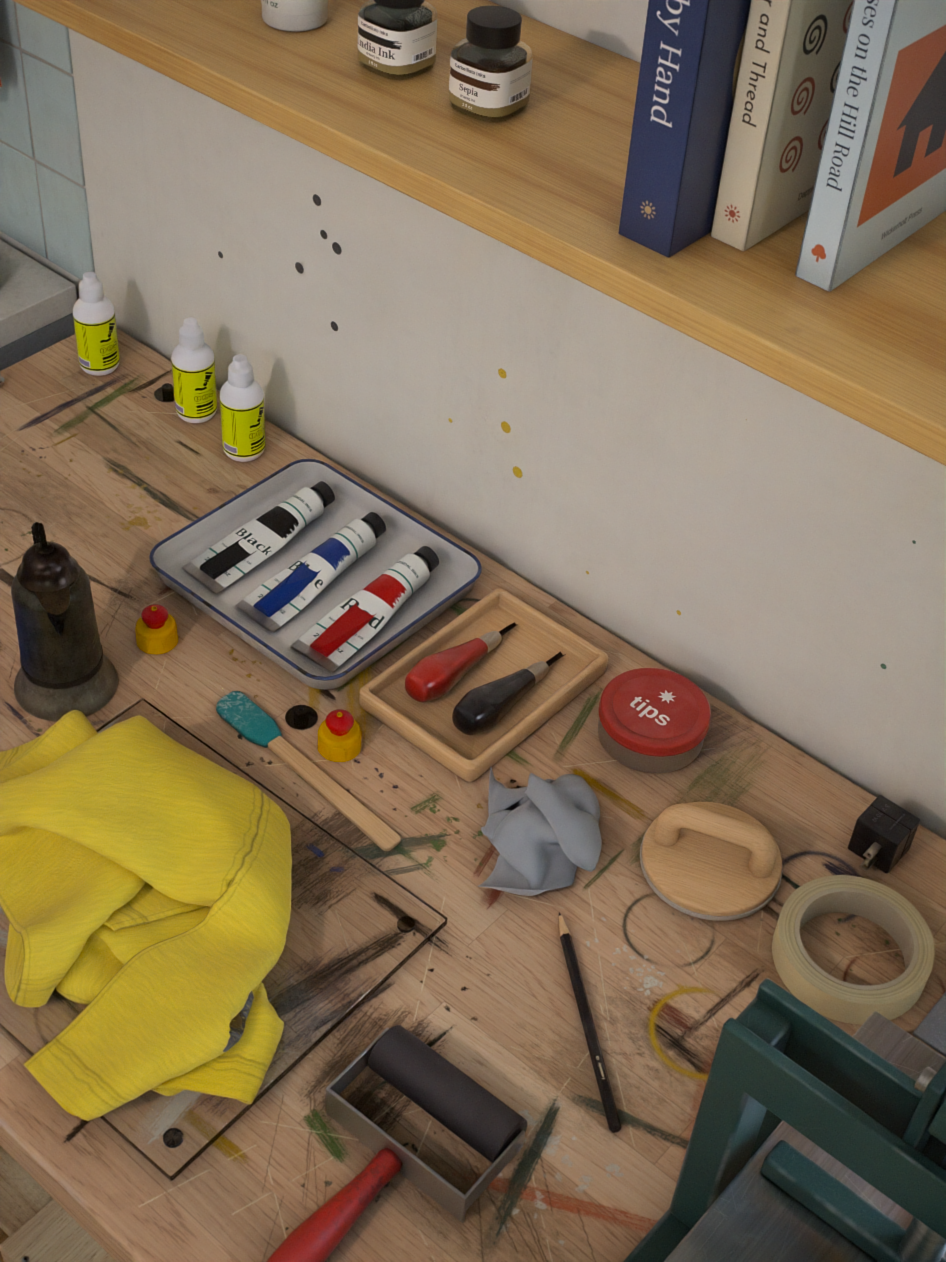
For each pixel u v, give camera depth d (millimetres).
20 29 1475
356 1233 947
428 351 1322
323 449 1489
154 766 1097
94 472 1437
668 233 858
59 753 1143
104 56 1416
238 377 1403
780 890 1146
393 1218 955
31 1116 989
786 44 799
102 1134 983
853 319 833
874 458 1074
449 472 1382
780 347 811
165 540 1342
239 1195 960
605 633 1324
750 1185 875
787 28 792
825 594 1163
